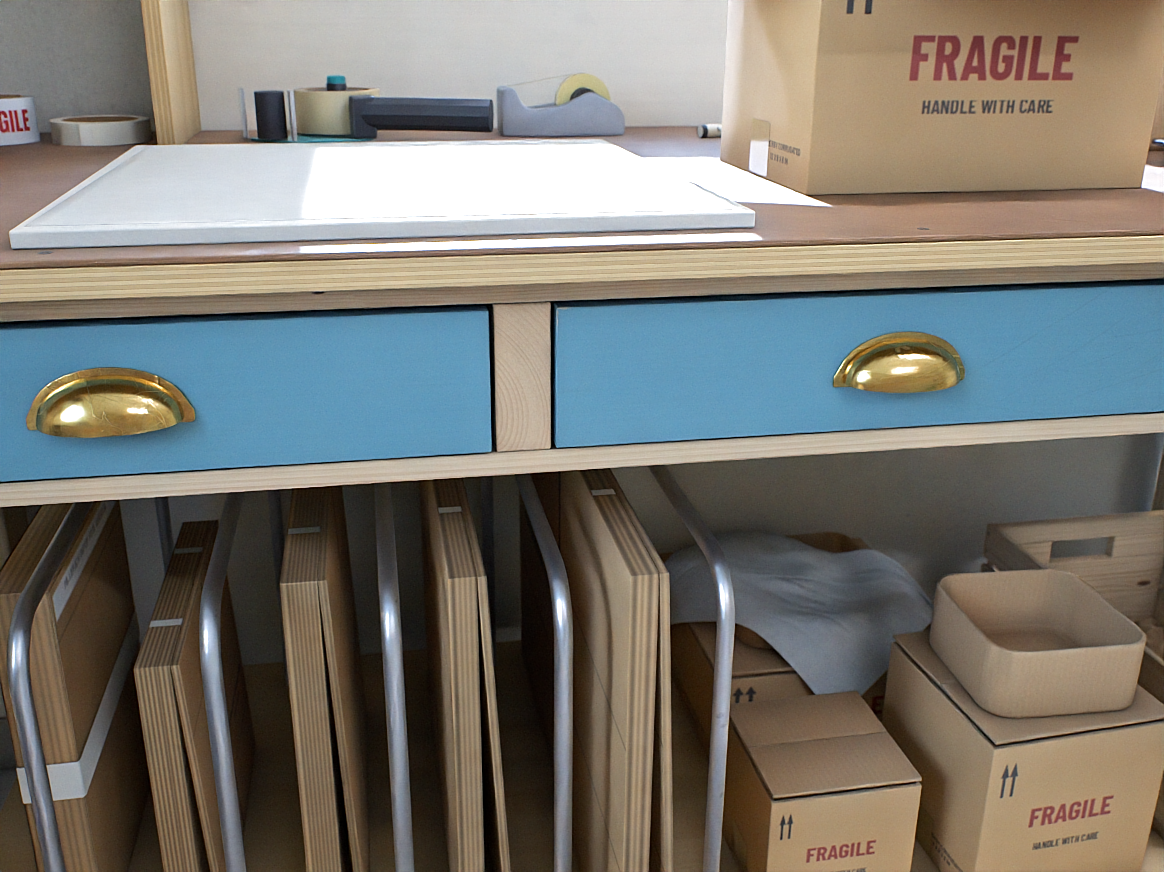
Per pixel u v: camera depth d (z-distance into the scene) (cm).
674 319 78.2
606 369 78.5
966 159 93.7
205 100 138.5
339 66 140.0
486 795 118.6
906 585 150.1
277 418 75.3
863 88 90.0
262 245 70.7
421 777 137.7
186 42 130.9
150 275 67.2
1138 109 95.1
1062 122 94.2
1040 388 85.6
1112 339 85.3
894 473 175.3
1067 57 92.3
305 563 99.8
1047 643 127.5
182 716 104.3
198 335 72.5
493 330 76.6
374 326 74.4
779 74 96.3
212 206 77.2
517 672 159.9
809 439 83.9
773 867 113.6
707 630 144.9
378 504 105.1
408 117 127.3
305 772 103.1
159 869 122.6
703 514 171.5
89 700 110.4
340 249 69.7
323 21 137.9
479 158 104.1
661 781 96.9
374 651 169.1
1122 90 94.2
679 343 78.9
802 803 111.4
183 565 120.8
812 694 138.8
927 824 125.0
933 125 92.2
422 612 168.3
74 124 121.1
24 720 85.5
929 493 177.8
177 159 101.6
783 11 94.6
